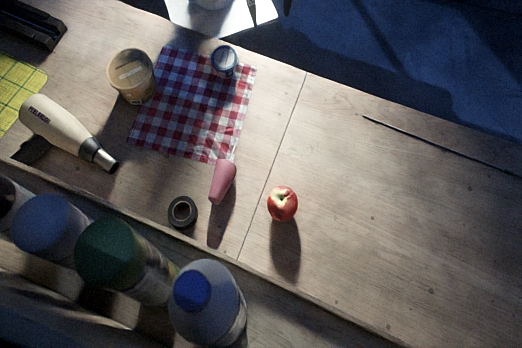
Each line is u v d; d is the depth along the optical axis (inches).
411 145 37.32
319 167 36.67
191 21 47.99
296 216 34.91
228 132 38.24
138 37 42.87
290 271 33.12
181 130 38.43
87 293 24.47
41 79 40.91
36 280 24.86
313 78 40.46
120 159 37.42
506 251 33.48
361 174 36.31
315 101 39.41
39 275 24.97
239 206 35.38
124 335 19.53
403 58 84.43
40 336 13.15
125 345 16.63
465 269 32.96
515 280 32.62
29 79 40.92
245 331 23.41
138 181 36.53
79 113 39.40
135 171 36.92
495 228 34.21
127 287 17.31
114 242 16.13
